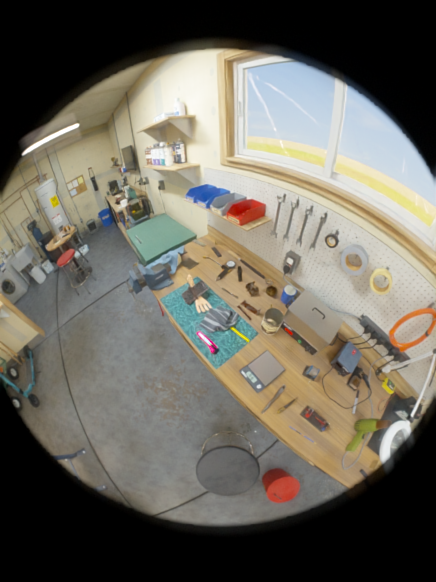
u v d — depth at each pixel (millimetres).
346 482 293
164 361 1691
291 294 1041
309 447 491
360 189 490
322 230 676
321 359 788
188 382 1551
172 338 1868
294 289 996
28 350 1402
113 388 1436
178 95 696
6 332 1095
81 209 3153
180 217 1831
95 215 3558
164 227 1674
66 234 1874
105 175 3072
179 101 703
